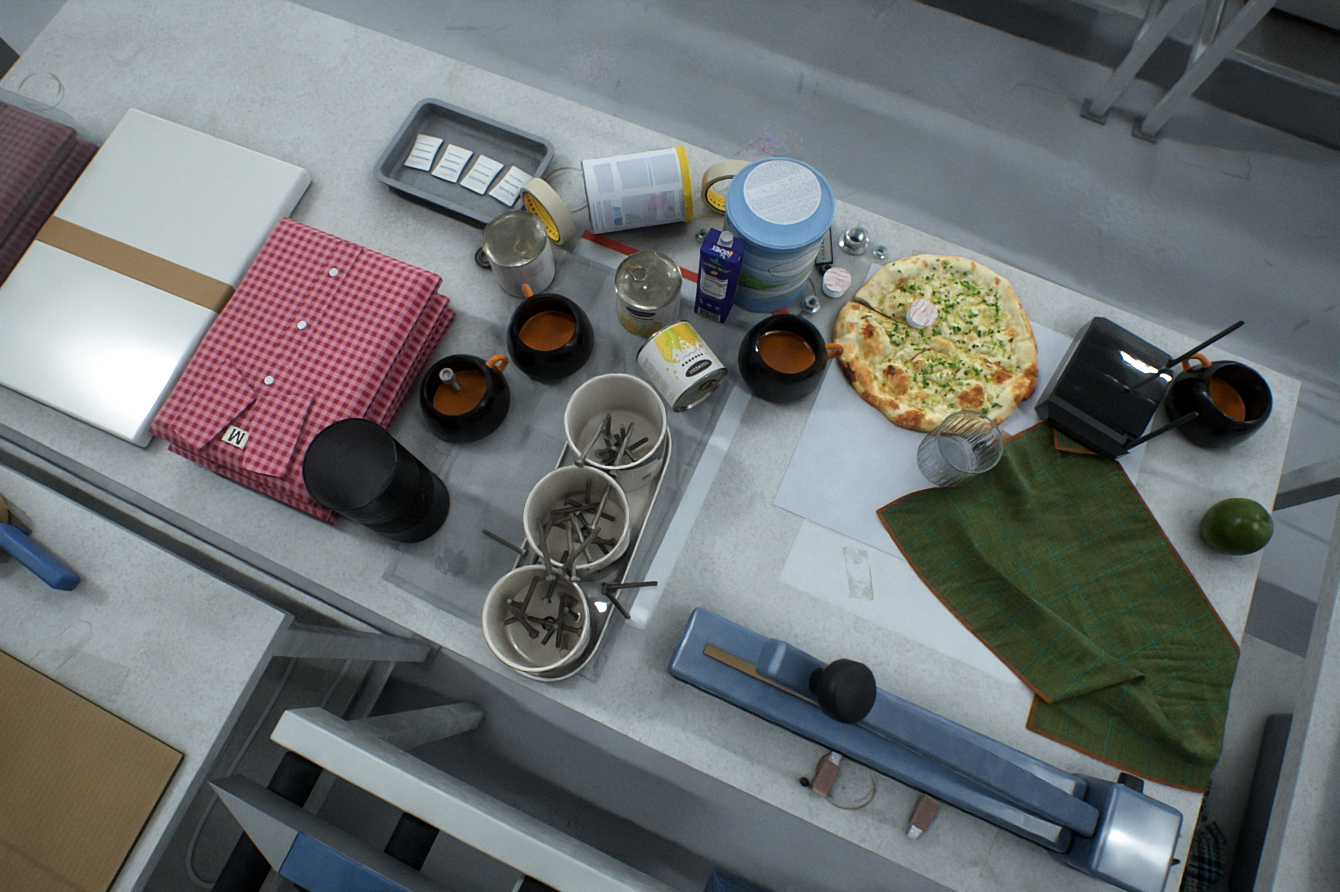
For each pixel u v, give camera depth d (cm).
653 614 92.2
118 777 86.9
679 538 94.8
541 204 98.2
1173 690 88.7
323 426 87.9
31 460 159.7
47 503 97.0
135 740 88.0
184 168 107.5
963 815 85.5
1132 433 93.0
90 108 114.4
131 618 92.8
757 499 96.0
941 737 65.5
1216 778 139.3
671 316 98.6
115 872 84.1
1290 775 87.0
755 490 96.3
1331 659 89.5
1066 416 94.4
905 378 98.3
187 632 92.3
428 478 87.8
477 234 107.0
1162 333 101.6
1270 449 96.9
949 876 83.8
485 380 99.4
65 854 84.6
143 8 119.8
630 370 100.9
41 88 115.7
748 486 96.5
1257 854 130.3
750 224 88.3
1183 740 86.6
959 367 99.0
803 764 87.3
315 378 89.5
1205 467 96.4
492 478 97.0
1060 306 102.9
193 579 94.1
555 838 91.9
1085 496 95.3
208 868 137.3
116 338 100.1
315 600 150.8
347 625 149.3
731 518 95.4
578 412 91.1
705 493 96.3
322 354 90.5
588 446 84.6
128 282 102.4
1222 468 96.3
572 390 100.2
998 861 84.1
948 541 93.9
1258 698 143.1
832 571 93.4
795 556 93.9
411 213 108.2
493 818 88.3
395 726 110.7
